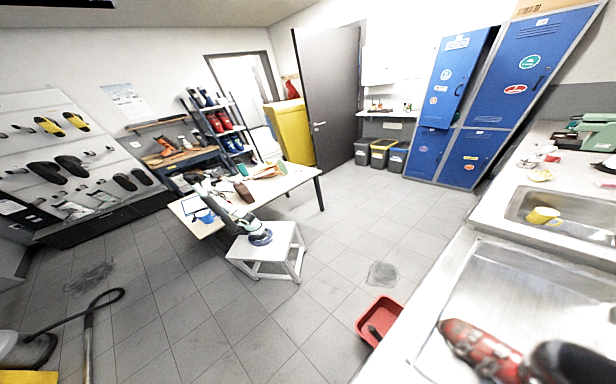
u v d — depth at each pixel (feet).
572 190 2.919
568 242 2.211
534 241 2.353
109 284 5.720
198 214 4.135
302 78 6.277
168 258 6.295
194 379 3.546
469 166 6.329
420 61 6.354
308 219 6.982
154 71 7.483
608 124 3.385
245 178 5.938
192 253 6.336
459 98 4.981
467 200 6.651
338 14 6.984
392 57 6.437
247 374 3.500
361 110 8.983
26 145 6.094
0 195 6.187
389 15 6.103
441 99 5.402
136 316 4.747
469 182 6.688
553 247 2.259
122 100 7.299
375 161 9.225
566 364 1.287
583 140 3.922
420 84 6.826
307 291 4.676
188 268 5.817
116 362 3.958
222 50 8.562
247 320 4.299
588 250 2.099
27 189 6.555
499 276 2.420
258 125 21.785
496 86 4.681
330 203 7.629
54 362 4.122
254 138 18.236
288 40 8.996
